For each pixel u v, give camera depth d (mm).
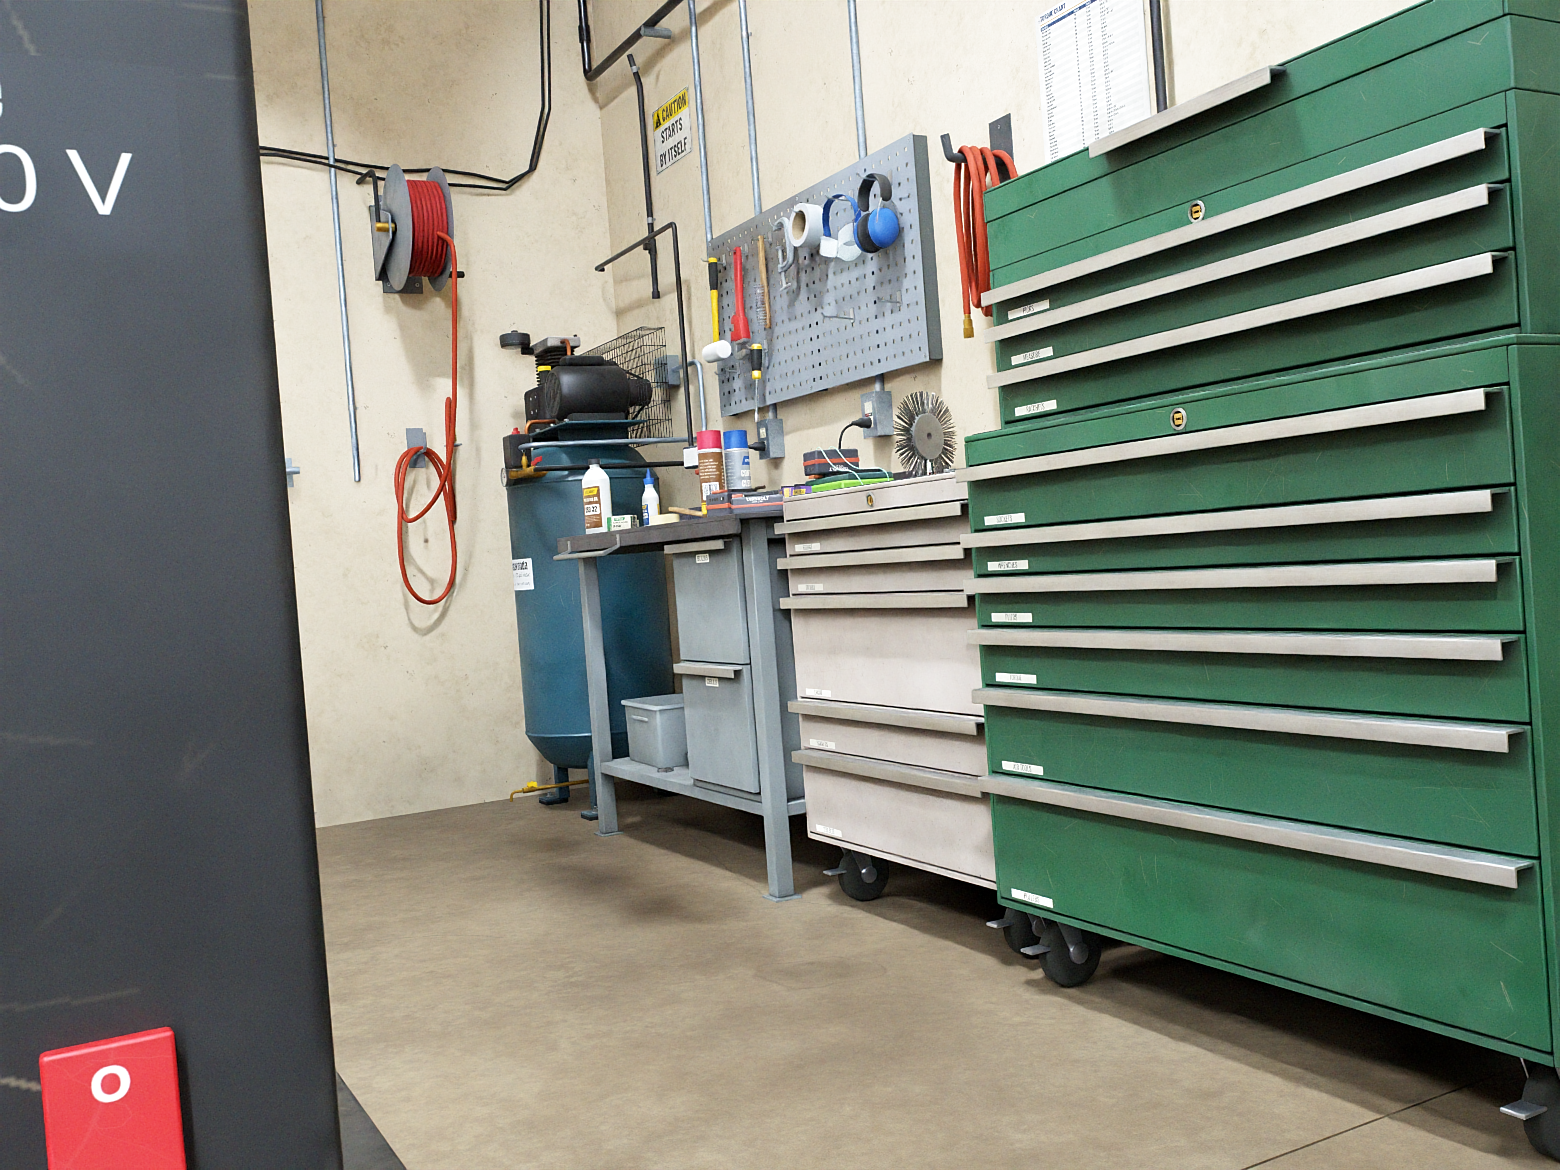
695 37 4563
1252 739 1972
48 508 255
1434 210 1697
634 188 5104
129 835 261
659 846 4038
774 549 3359
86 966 257
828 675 3109
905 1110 2014
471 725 5058
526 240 5189
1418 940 1760
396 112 4972
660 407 5050
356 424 4872
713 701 3498
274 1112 272
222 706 269
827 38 3889
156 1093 257
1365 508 1739
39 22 256
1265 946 1980
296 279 4801
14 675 252
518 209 5177
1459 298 1715
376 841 4458
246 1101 269
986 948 2783
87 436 259
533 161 5207
